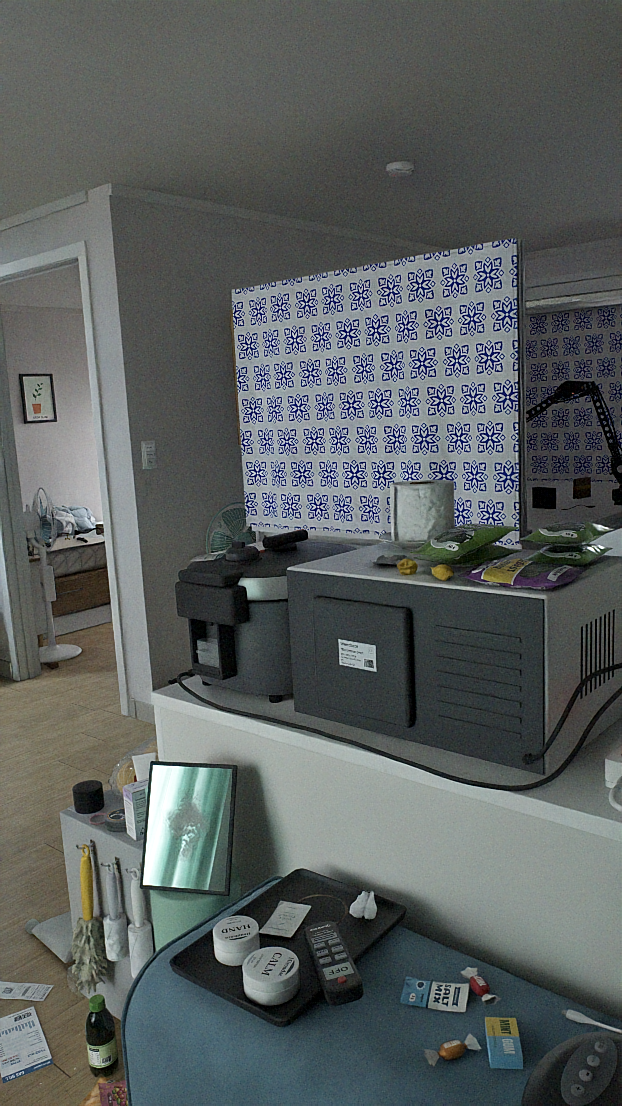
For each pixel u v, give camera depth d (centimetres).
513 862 113.1
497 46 229.2
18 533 450.2
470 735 118.4
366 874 131.2
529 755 112.8
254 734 142.8
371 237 471.8
